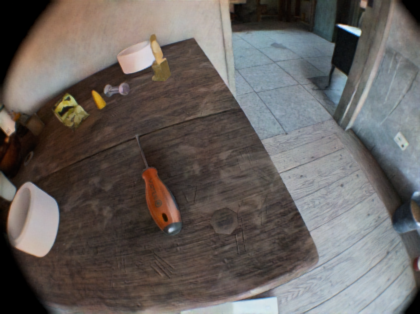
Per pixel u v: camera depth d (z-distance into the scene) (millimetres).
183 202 178
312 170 1125
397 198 897
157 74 316
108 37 394
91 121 284
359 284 657
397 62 646
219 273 134
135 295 122
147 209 175
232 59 598
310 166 1145
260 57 2148
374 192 973
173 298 122
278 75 1838
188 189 186
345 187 1021
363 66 853
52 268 127
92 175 207
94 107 313
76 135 267
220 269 136
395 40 580
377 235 796
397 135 820
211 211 170
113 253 146
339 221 902
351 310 576
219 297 122
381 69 797
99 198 185
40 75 350
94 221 168
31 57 282
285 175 1127
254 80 1799
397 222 749
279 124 1391
